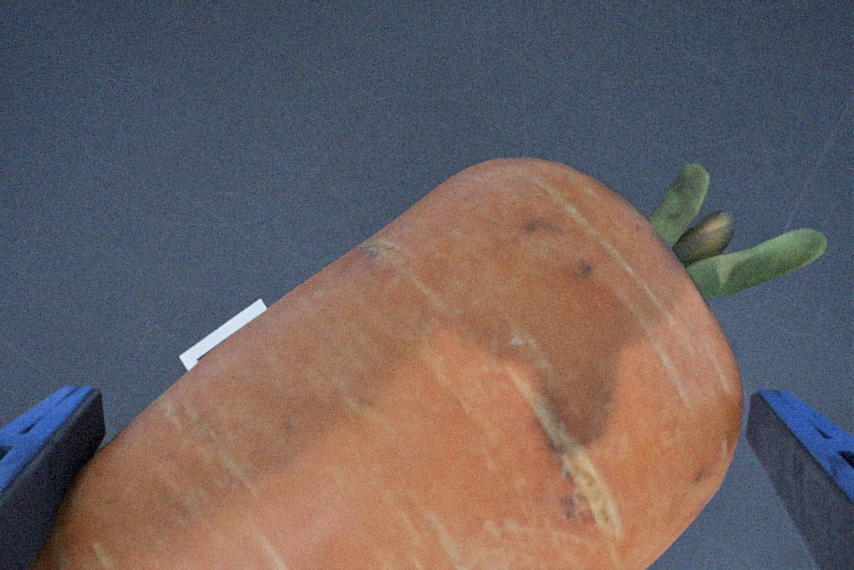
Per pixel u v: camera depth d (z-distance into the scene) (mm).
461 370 117
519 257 121
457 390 116
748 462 381
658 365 119
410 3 451
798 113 411
